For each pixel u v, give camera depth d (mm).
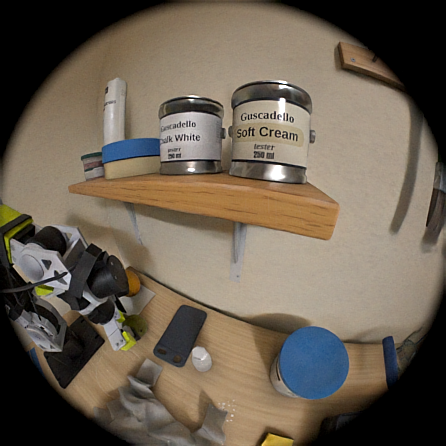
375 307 175
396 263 135
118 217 426
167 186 86
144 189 97
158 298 372
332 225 55
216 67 145
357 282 184
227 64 138
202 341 270
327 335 180
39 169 185
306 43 77
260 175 93
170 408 125
